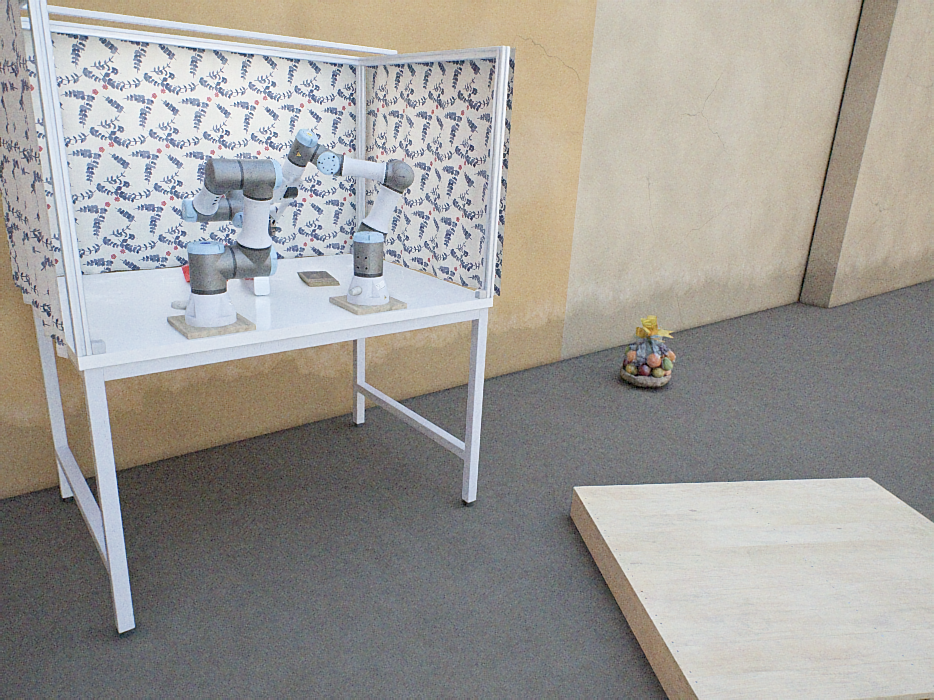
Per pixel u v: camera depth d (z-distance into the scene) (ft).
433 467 9.150
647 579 6.448
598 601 6.709
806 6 15.812
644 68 12.836
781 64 15.822
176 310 6.334
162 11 7.518
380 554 7.251
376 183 9.060
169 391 8.757
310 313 6.476
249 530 7.543
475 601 6.613
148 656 5.732
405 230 8.646
